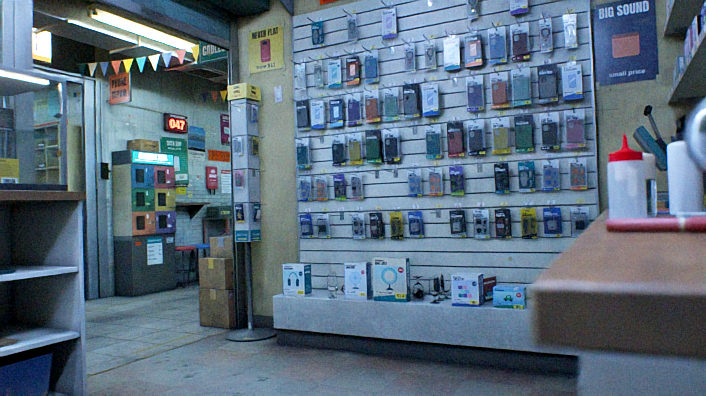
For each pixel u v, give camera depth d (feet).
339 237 10.926
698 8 7.072
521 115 8.861
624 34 8.486
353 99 10.618
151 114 19.112
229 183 22.843
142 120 18.732
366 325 9.457
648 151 6.865
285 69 11.595
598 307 0.732
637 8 8.397
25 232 7.236
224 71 18.541
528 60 9.141
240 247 11.999
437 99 9.728
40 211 7.074
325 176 10.912
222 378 8.334
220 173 22.370
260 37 11.898
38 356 6.307
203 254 21.265
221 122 22.536
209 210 21.257
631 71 8.440
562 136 8.882
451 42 9.652
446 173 9.825
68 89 17.710
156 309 14.612
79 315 6.686
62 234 6.849
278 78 11.682
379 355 9.378
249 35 12.044
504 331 8.327
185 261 20.361
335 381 8.029
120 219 17.286
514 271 9.247
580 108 8.787
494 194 9.412
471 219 9.605
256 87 11.278
